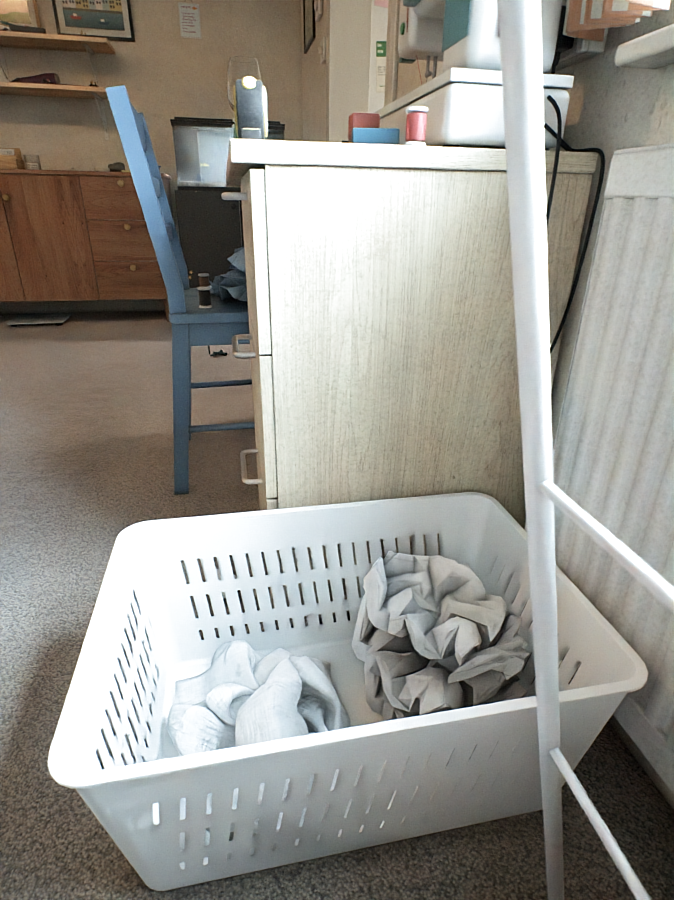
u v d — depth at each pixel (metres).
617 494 0.591
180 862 0.538
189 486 1.371
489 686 0.667
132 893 0.567
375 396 0.785
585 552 0.660
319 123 2.690
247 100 0.621
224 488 1.364
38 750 0.711
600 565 0.631
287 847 0.567
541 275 0.244
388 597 0.715
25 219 2.791
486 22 0.627
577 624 0.632
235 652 0.779
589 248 0.754
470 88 0.650
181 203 2.953
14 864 0.590
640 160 0.524
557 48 0.709
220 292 1.238
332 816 0.549
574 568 0.679
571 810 0.651
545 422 0.278
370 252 0.697
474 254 0.725
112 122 3.044
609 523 0.607
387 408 0.797
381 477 0.847
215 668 0.787
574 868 0.594
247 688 0.724
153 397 1.980
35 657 0.855
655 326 0.521
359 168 0.652
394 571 0.732
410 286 0.727
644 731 0.574
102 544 1.136
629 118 0.664
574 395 0.654
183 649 0.836
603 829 0.353
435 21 0.856
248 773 0.475
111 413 1.826
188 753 0.673
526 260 0.241
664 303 0.508
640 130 0.648
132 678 0.658
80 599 0.980
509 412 0.843
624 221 0.558
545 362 0.264
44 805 0.647
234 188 2.983
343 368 0.757
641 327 0.543
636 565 0.227
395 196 0.674
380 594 0.685
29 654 0.860
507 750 0.548
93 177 2.773
